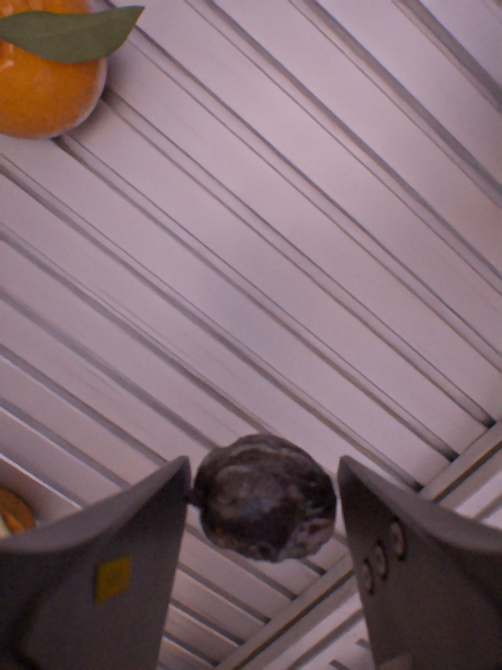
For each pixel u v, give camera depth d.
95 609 0.068
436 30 0.265
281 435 0.349
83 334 0.325
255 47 0.272
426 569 0.070
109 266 0.309
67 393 0.353
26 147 0.285
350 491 0.121
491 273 0.316
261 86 0.271
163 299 0.315
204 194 0.292
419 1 0.255
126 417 0.345
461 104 0.272
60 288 0.314
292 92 0.283
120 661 0.079
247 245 0.302
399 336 0.320
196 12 0.260
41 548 0.056
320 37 0.262
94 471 0.363
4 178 0.292
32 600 0.052
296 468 0.126
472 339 0.331
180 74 0.281
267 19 0.260
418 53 0.264
